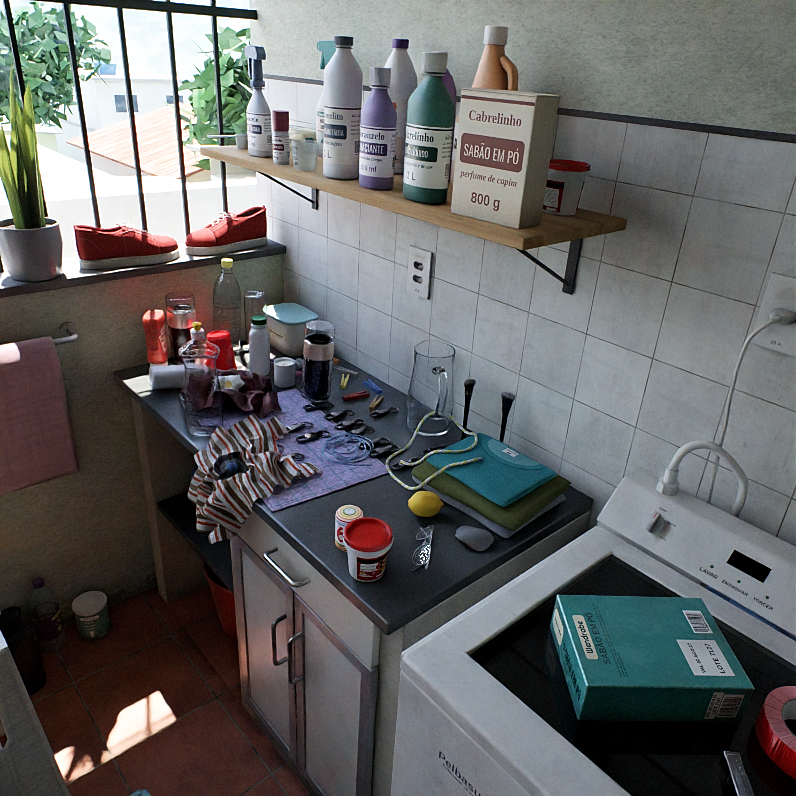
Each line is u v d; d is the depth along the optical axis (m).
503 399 1.535
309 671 1.475
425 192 1.247
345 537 1.170
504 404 1.538
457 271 1.606
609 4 1.163
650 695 0.847
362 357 1.993
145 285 1.911
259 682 1.737
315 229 2.001
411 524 1.355
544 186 1.120
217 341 1.874
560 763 0.805
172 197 3.488
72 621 2.176
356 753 1.404
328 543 1.289
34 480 1.804
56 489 1.968
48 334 1.787
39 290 1.712
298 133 1.757
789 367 1.099
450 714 0.913
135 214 3.397
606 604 0.965
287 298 2.225
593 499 1.478
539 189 1.113
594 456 1.445
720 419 1.211
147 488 2.083
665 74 1.123
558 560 1.136
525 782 0.795
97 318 1.856
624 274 1.278
